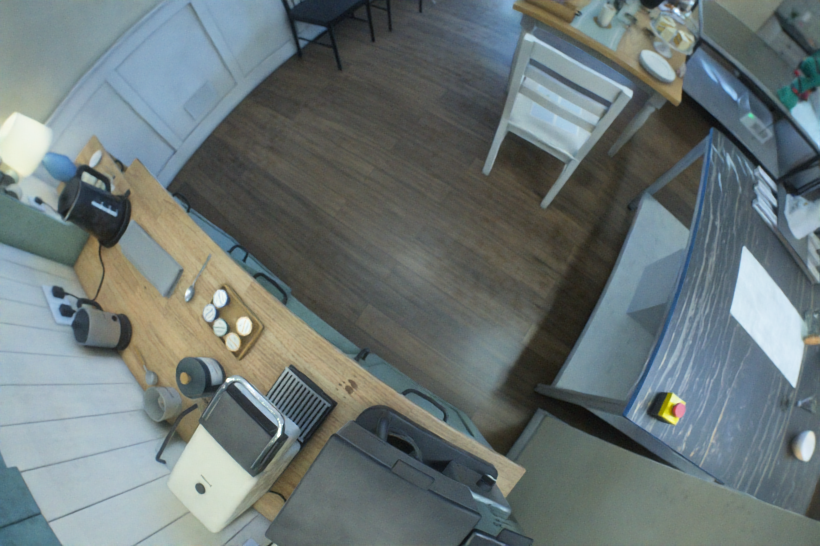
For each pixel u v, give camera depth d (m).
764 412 0.655
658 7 1.359
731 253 0.804
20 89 0.567
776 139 1.922
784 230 0.789
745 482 0.592
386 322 1.571
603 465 0.752
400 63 2.012
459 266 1.645
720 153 0.918
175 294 0.686
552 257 1.663
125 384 0.564
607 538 0.518
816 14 1.202
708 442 0.646
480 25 2.164
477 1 2.279
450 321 1.576
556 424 1.212
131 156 1.370
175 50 1.221
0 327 0.292
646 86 1.235
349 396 0.641
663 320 0.797
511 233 1.693
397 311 1.586
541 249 1.674
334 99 1.921
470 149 1.821
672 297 0.813
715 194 0.862
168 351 0.647
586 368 1.295
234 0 1.312
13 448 0.188
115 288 0.684
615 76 2.072
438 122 1.869
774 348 0.712
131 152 1.355
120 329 0.609
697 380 0.700
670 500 0.443
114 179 0.918
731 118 1.780
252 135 1.855
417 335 1.558
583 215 1.730
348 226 1.692
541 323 1.576
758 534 0.220
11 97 0.545
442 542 0.279
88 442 0.333
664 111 2.005
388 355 1.532
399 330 1.563
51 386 0.339
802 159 1.601
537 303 1.601
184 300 0.683
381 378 0.883
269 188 1.751
